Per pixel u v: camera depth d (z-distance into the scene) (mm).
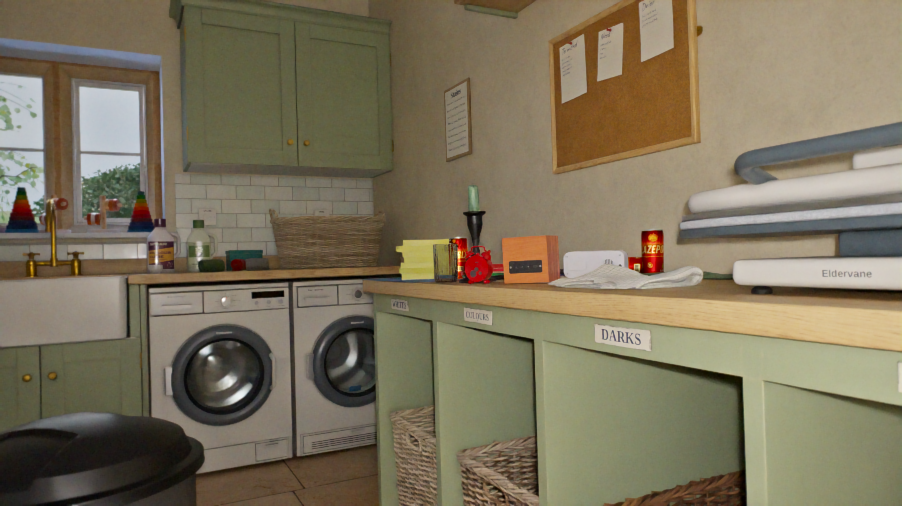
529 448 1710
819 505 824
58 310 2518
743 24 1485
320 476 2756
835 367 698
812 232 875
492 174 2539
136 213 3324
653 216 1755
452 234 2870
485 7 2279
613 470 1273
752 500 796
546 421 1202
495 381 1700
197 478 2775
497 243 2514
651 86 1735
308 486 2637
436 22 2976
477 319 1424
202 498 2536
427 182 3103
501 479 1404
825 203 788
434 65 3005
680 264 1671
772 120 1422
